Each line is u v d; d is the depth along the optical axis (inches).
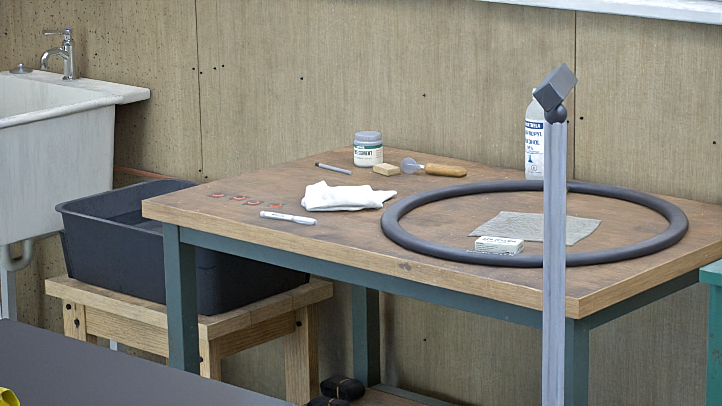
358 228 142.94
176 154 193.64
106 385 115.45
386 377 179.36
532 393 167.12
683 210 146.51
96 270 176.24
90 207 181.53
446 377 173.95
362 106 174.11
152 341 172.39
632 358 158.65
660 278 131.81
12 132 180.94
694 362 154.35
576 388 127.67
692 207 147.38
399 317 176.50
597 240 138.29
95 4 197.57
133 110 196.91
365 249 136.98
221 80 186.62
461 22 163.84
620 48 152.91
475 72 163.93
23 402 112.74
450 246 134.37
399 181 157.83
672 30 149.12
